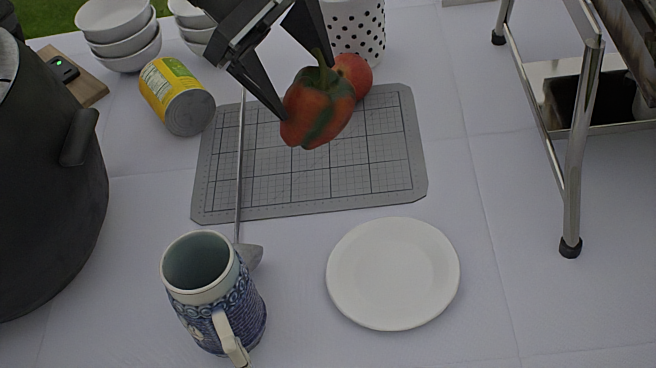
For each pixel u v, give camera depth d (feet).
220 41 1.885
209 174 2.694
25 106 1.952
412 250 2.283
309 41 2.149
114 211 2.641
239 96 3.021
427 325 2.105
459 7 3.254
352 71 2.702
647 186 2.350
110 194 2.710
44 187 2.003
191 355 2.149
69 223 2.130
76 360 2.193
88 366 2.171
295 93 2.056
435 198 2.454
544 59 2.900
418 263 2.243
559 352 1.977
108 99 3.153
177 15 2.963
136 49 3.101
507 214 2.357
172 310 2.280
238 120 2.895
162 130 2.937
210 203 2.584
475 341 2.044
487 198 2.419
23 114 1.936
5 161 1.871
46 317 2.331
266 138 2.791
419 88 2.883
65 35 3.620
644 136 2.514
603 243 2.215
